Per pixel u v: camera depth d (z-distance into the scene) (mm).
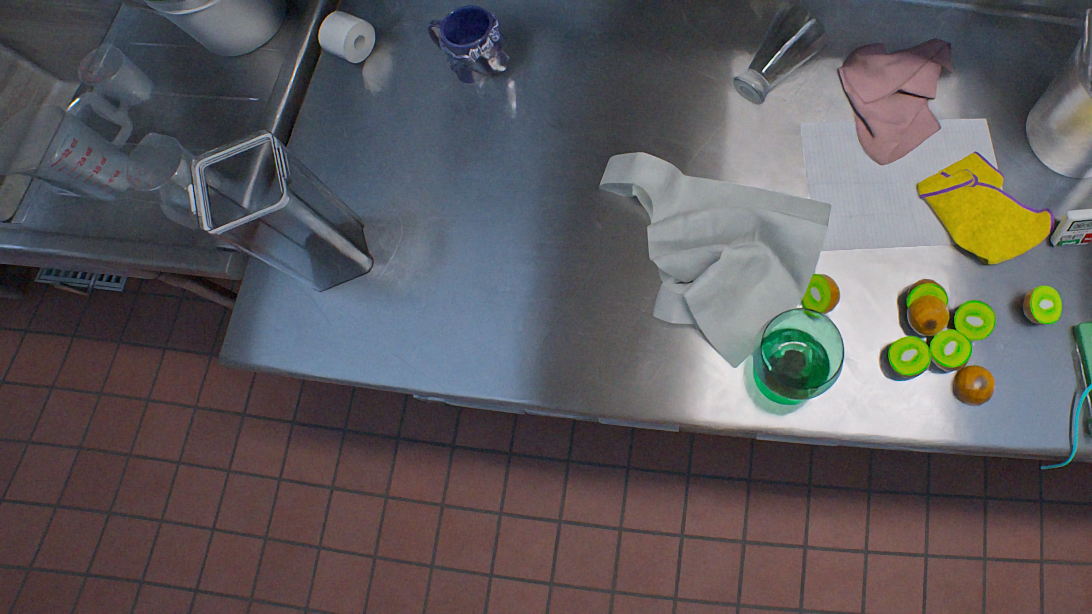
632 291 965
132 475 1706
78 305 1869
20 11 1236
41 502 1680
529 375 924
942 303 912
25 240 967
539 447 1748
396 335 941
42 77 1446
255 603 1603
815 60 1097
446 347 936
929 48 1088
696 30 1116
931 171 1030
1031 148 1046
